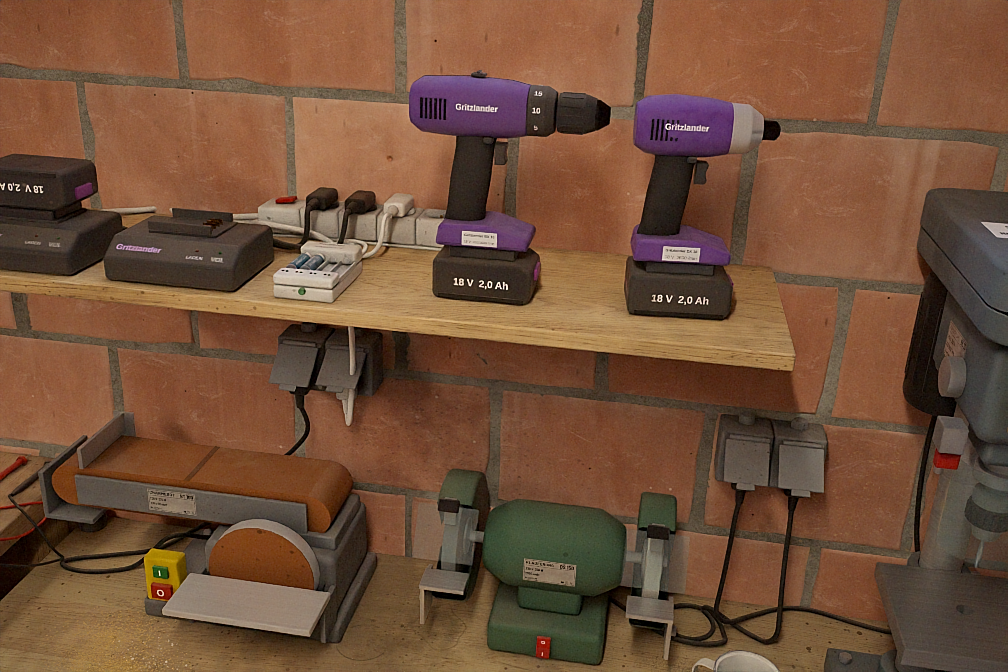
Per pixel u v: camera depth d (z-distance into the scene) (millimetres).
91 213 1223
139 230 1164
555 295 1158
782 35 1189
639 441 1423
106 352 1523
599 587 1319
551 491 1479
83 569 1489
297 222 1318
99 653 1331
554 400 1422
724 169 1259
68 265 1141
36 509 1496
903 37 1168
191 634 1373
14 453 1617
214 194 1394
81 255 1160
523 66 1255
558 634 1333
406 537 1558
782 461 1307
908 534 1408
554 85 1257
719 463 1353
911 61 1176
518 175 1308
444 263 1116
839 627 1442
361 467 1521
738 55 1206
